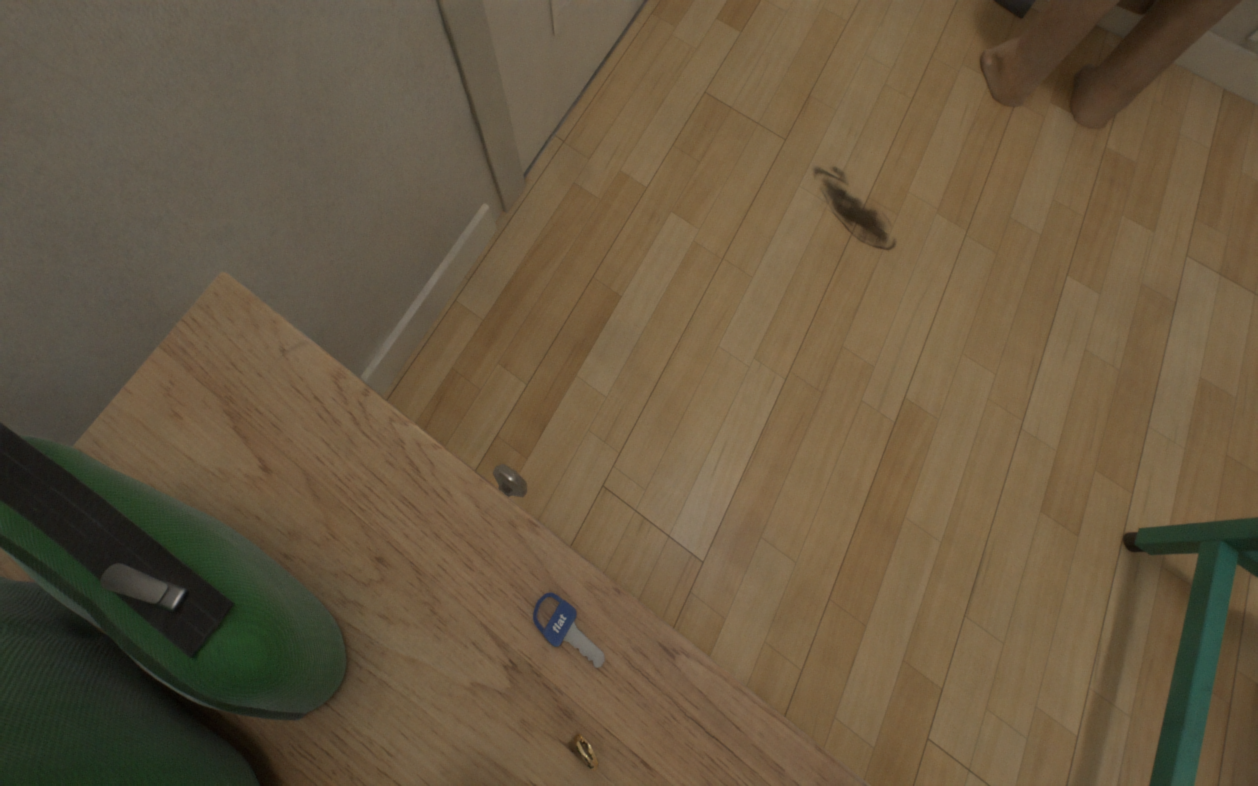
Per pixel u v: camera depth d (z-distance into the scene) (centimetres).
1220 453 80.7
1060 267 89.6
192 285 47.0
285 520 30.2
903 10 106.2
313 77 48.6
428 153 67.2
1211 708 70.4
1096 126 97.8
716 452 79.1
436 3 57.6
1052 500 78.1
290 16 44.3
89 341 41.5
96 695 18.6
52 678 17.7
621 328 84.6
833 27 104.5
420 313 79.7
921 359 84.2
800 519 76.5
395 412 32.2
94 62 34.4
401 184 65.3
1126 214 93.1
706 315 85.6
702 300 86.4
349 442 31.5
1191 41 82.2
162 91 38.5
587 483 77.3
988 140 97.2
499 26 68.9
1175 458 80.3
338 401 32.3
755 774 27.0
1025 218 92.4
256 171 47.7
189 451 31.2
